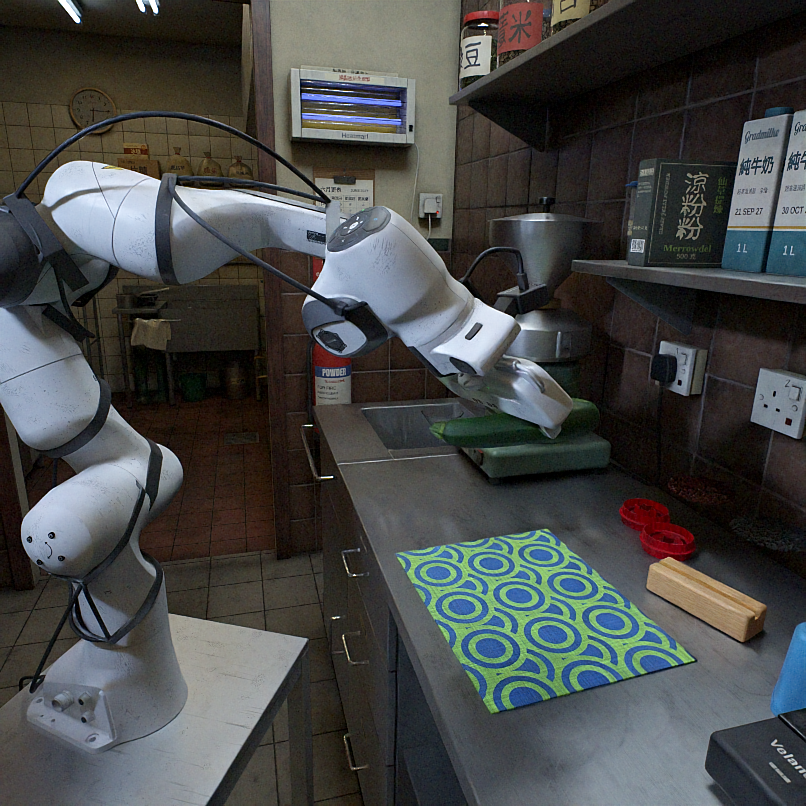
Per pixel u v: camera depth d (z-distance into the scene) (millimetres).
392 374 2428
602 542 1009
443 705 658
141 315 4803
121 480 779
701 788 566
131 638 821
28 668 1873
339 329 627
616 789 563
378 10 2054
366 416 1730
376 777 1171
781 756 534
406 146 2167
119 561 763
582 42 1028
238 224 690
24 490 2238
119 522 745
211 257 689
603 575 913
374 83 2012
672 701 670
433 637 767
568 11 1054
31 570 2265
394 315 596
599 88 1355
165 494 848
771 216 802
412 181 2241
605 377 1399
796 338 908
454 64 2167
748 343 994
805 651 624
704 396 1100
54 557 696
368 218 572
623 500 1168
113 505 743
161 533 2701
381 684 1068
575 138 1460
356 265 567
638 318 1267
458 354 592
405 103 2072
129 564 779
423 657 731
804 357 896
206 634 1064
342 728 1673
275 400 2318
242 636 1061
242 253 567
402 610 820
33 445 759
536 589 869
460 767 592
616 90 1296
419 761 1032
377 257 560
